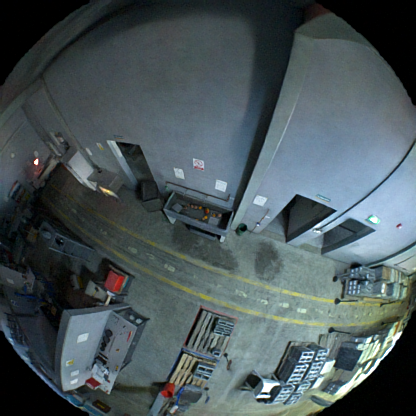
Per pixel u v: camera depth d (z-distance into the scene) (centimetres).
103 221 424.0
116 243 390.4
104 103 187.3
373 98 50.8
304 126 125.3
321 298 297.4
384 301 217.7
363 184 132.6
